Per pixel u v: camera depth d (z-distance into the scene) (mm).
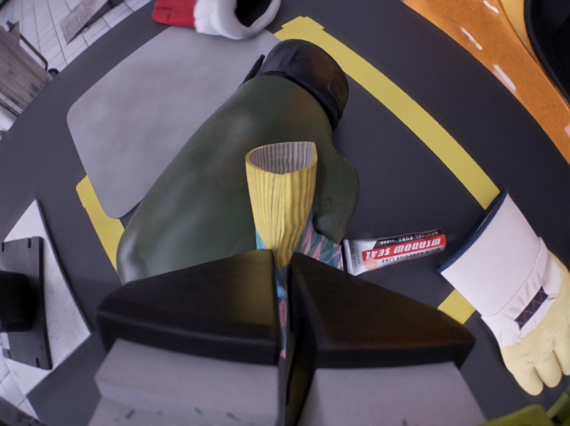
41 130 363
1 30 746
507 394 225
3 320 218
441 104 318
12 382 974
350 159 307
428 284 269
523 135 301
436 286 268
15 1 2262
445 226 282
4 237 322
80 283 295
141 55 371
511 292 232
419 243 259
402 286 271
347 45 348
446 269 255
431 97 321
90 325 282
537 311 217
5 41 791
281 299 88
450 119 312
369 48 345
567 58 418
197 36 369
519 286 231
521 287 228
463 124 309
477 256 247
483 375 237
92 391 260
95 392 260
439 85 325
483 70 329
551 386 202
